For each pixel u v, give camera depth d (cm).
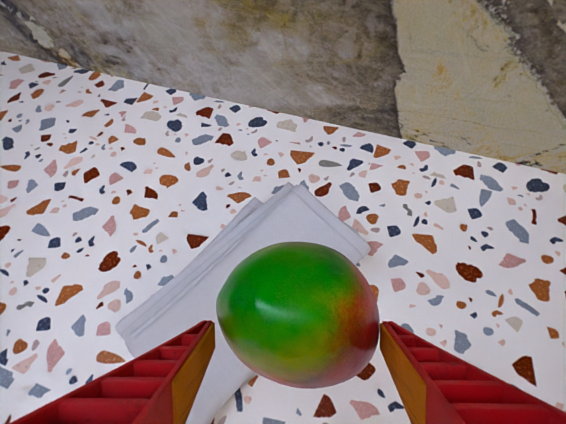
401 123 49.1
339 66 45.4
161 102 57.8
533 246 41.7
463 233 43.0
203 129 54.2
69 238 45.4
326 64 45.8
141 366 11.7
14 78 62.8
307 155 50.5
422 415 10.4
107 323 39.5
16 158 53.0
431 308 38.6
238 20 45.1
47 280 42.6
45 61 65.0
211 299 35.4
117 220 46.5
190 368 12.1
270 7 42.3
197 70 54.2
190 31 49.0
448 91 43.0
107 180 50.0
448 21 36.9
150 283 41.7
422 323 37.8
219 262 36.7
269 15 43.1
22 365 37.7
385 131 51.2
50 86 61.2
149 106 57.4
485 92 41.6
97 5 50.9
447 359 12.0
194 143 52.8
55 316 40.3
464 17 36.2
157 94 58.9
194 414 32.3
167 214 46.6
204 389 32.8
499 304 38.5
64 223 46.7
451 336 37.0
